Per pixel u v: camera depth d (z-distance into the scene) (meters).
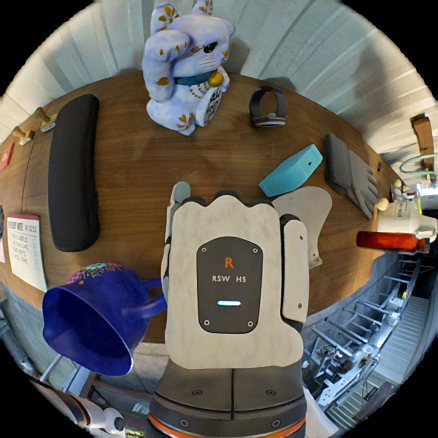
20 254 0.115
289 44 0.130
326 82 0.198
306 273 0.062
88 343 0.085
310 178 0.241
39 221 0.140
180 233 0.076
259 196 0.219
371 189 0.265
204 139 0.204
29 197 0.133
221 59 0.091
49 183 0.117
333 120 0.271
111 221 0.178
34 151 0.130
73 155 0.128
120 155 0.180
